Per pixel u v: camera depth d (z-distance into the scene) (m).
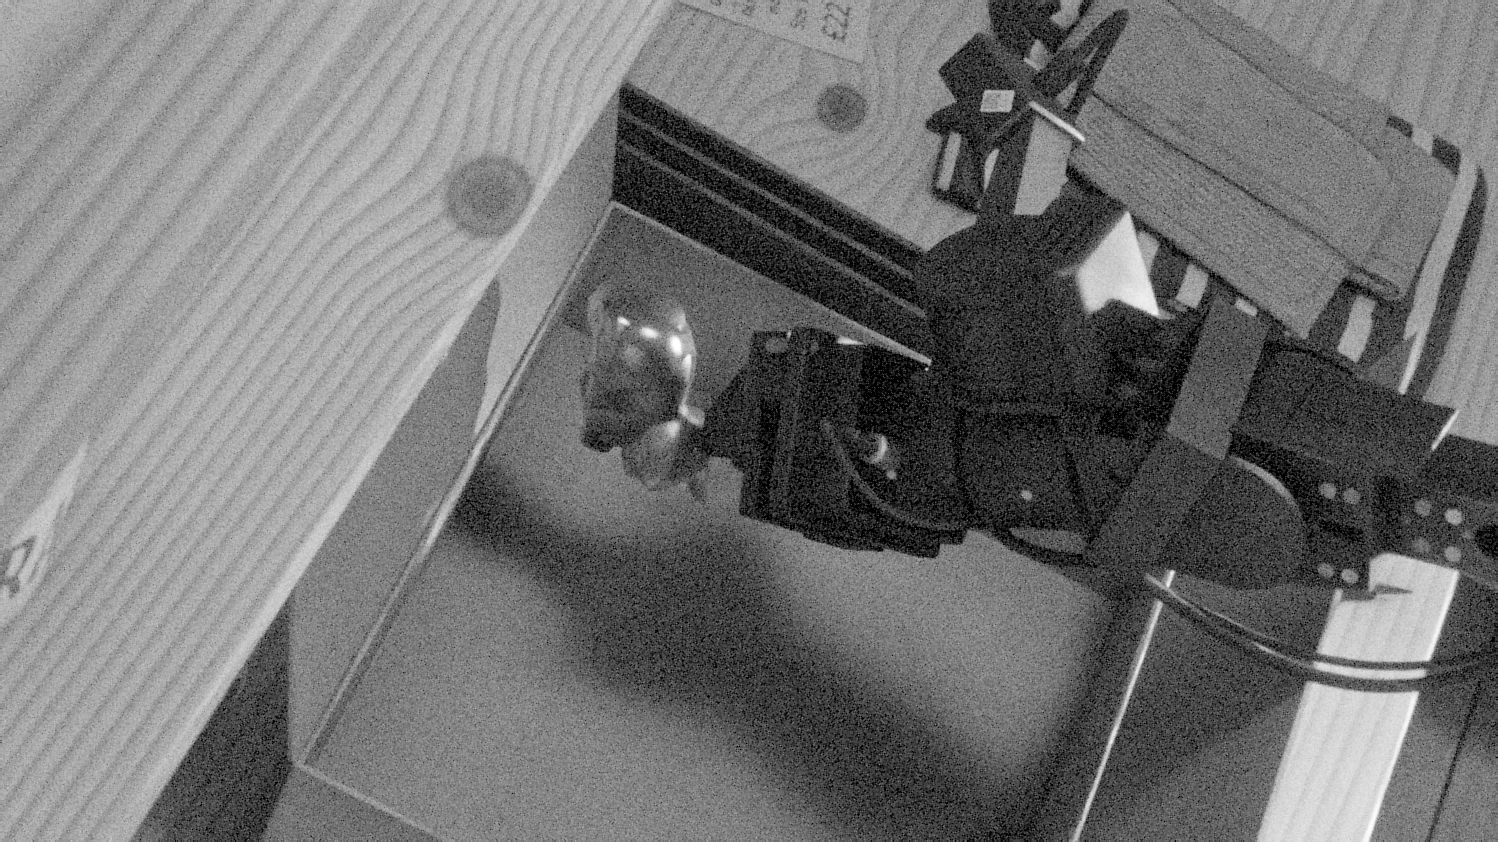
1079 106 1.524
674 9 1.865
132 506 0.973
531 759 1.559
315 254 1.045
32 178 0.593
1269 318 1.834
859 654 1.647
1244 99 1.885
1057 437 1.429
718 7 1.874
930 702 1.644
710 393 1.708
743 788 1.584
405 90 1.093
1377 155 1.909
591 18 1.135
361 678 1.545
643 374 1.510
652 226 1.657
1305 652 1.420
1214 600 1.563
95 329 0.579
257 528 0.981
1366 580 1.380
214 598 0.964
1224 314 1.418
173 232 0.595
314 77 0.625
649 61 1.837
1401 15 2.040
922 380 1.477
